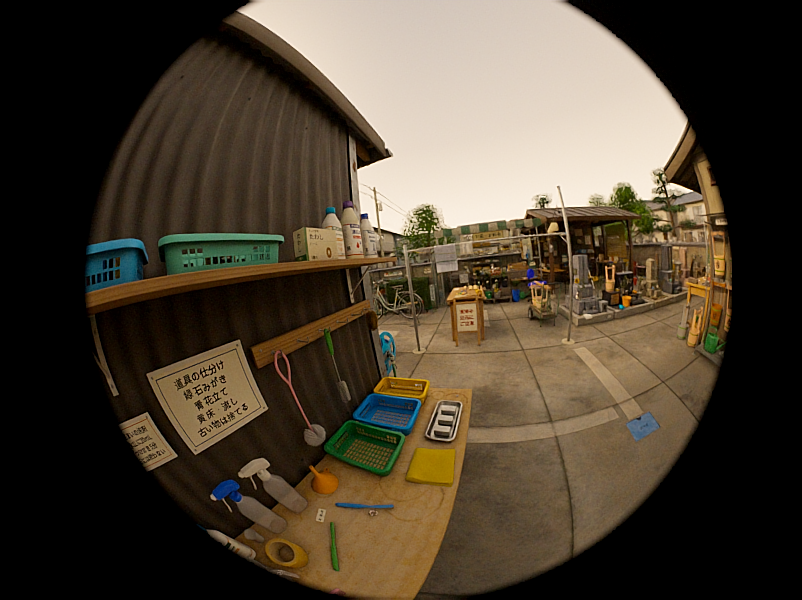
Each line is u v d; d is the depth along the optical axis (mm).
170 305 183
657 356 798
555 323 2843
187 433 117
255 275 263
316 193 656
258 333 407
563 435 813
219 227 310
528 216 5648
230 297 339
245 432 277
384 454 506
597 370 1298
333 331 705
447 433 562
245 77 212
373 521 225
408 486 360
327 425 571
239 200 363
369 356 931
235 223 362
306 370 555
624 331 1661
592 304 2495
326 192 717
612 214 3149
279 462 315
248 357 359
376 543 145
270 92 338
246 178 367
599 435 607
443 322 4194
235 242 239
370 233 794
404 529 199
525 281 5032
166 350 154
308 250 406
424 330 3864
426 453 487
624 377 955
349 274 826
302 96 504
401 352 2975
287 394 444
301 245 403
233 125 271
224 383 270
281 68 323
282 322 489
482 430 1181
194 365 209
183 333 204
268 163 431
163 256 153
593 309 2415
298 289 569
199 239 167
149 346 113
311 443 402
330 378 645
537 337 2547
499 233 5088
